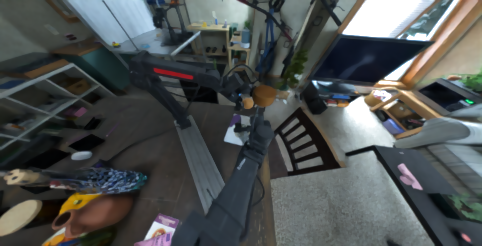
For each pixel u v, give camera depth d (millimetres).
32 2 1339
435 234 792
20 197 469
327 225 1080
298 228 1059
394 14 1422
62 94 1507
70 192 470
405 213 1160
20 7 1273
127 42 1893
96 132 678
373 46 1451
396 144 1593
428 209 881
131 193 492
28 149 549
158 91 385
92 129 687
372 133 1801
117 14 1769
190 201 481
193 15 2731
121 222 432
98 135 666
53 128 1497
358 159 1515
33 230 411
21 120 1286
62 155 567
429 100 1516
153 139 662
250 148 356
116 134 674
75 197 429
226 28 2585
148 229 423
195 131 671
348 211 1154
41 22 1410
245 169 245
